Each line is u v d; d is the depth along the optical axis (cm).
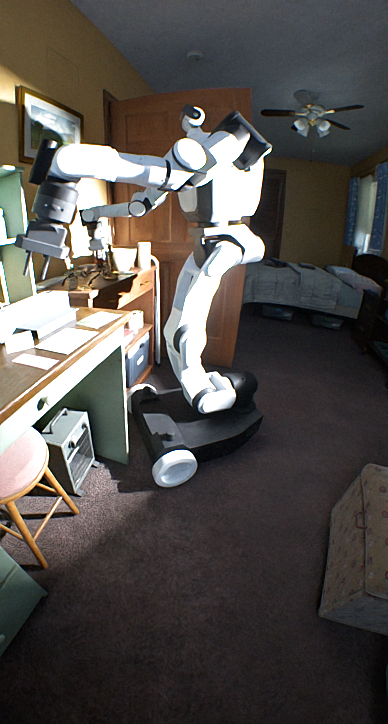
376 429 125.6
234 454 124.8
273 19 69.3
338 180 317.9
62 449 91.3
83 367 70.2
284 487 103.5
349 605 40.9
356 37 60.2
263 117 213.3
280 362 207.1
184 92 113.5
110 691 42.8
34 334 71.7
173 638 56.7
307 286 258.4
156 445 109.2
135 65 139.6
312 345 236.9
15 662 47.9
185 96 114.9
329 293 249.2
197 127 67.0
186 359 101.1
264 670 43.2
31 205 106.7
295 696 34.0
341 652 40.5
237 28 84.2
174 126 128.6
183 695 40.8
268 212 409.5
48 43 72.7
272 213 406.8
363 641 40.6
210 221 78.4
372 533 46.6
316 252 400.9
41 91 84.6
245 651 49.7
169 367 205.3
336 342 243.7
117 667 49.3
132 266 152.8
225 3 65.5
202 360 205.7
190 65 135.6
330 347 232.4
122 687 43.9
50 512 82.6
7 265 97.1
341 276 273.9
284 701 33.7
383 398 151.7
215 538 87.2
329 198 342.2
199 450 111.7
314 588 62.1
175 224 163.3
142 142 141.1
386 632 36.0
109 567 79.6
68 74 93.0
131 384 168.1
